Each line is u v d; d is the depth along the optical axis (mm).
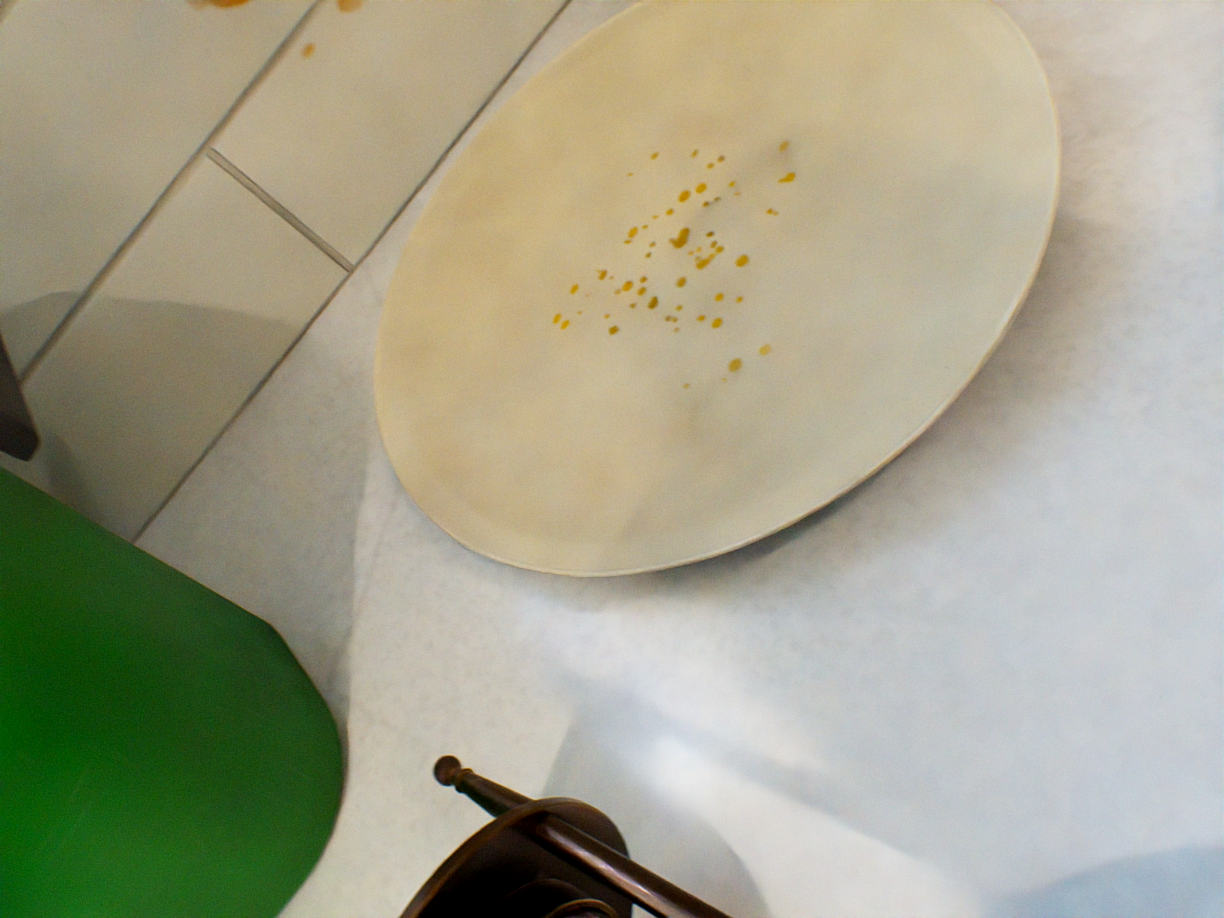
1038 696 191
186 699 237
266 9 330
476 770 259
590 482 266
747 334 261
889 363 228
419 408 313
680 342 273
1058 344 218
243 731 250
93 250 339
